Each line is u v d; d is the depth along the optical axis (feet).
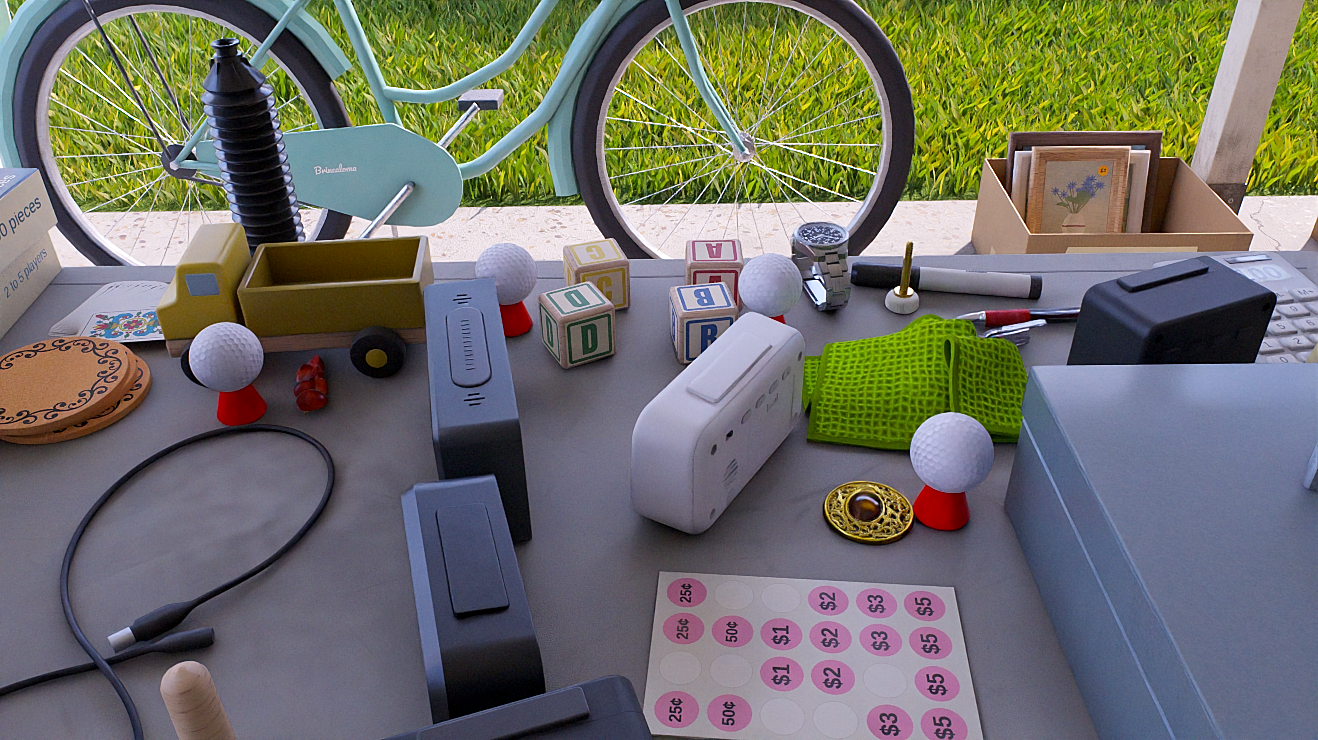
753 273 2.292
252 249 2.533
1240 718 1.199
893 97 6.553
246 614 1.760
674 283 2.640
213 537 1.915
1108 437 1.621
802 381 2.067
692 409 1.796
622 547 1.874
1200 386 1.726
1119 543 1.442
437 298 2.070
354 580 1.820
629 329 2.468
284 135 6.574
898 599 1.754
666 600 1.762
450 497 1.620
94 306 2.575
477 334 1.953
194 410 2.236
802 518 1.927
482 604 1.431
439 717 1.361
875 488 1.971
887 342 2.220
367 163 6.651
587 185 6.827
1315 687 1.232
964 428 1.800
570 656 1.675
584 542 1.886
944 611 1.731
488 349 1.917
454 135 6.969
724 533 1.898
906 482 2.004
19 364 2.293
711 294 2.332
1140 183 7.476
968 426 1.803
